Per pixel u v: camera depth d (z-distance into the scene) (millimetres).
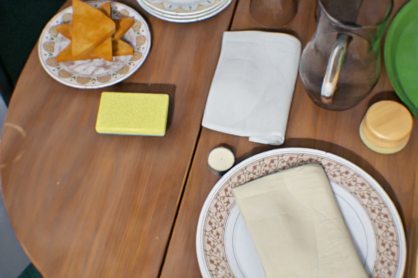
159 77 992
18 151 929
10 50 1943
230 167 893
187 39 1029
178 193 889
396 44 1007
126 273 832
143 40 1009
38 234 862
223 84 952
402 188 887
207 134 937
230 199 854
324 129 938
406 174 898
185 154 921
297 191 845
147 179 901
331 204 835
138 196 888
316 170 850
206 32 1036
